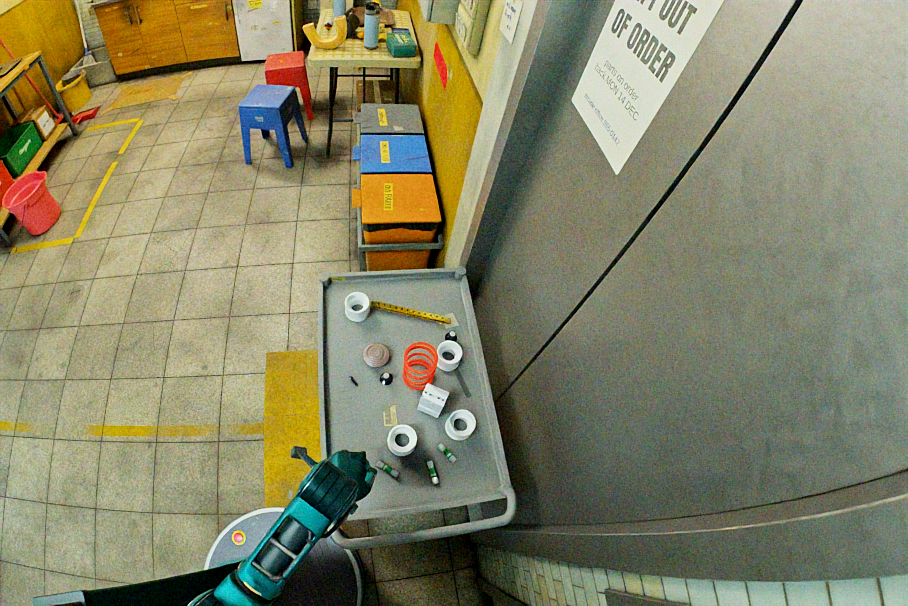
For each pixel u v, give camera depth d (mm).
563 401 763
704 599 313
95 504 1096
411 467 827
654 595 394
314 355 1647
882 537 145
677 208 434
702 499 397
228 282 1753
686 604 333
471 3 842
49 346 1358
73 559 947
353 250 1983
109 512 1100
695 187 400
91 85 2494
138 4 2051
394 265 1658
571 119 651
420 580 1252
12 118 1724
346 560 1051
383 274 1060
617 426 583
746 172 326
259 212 2012
